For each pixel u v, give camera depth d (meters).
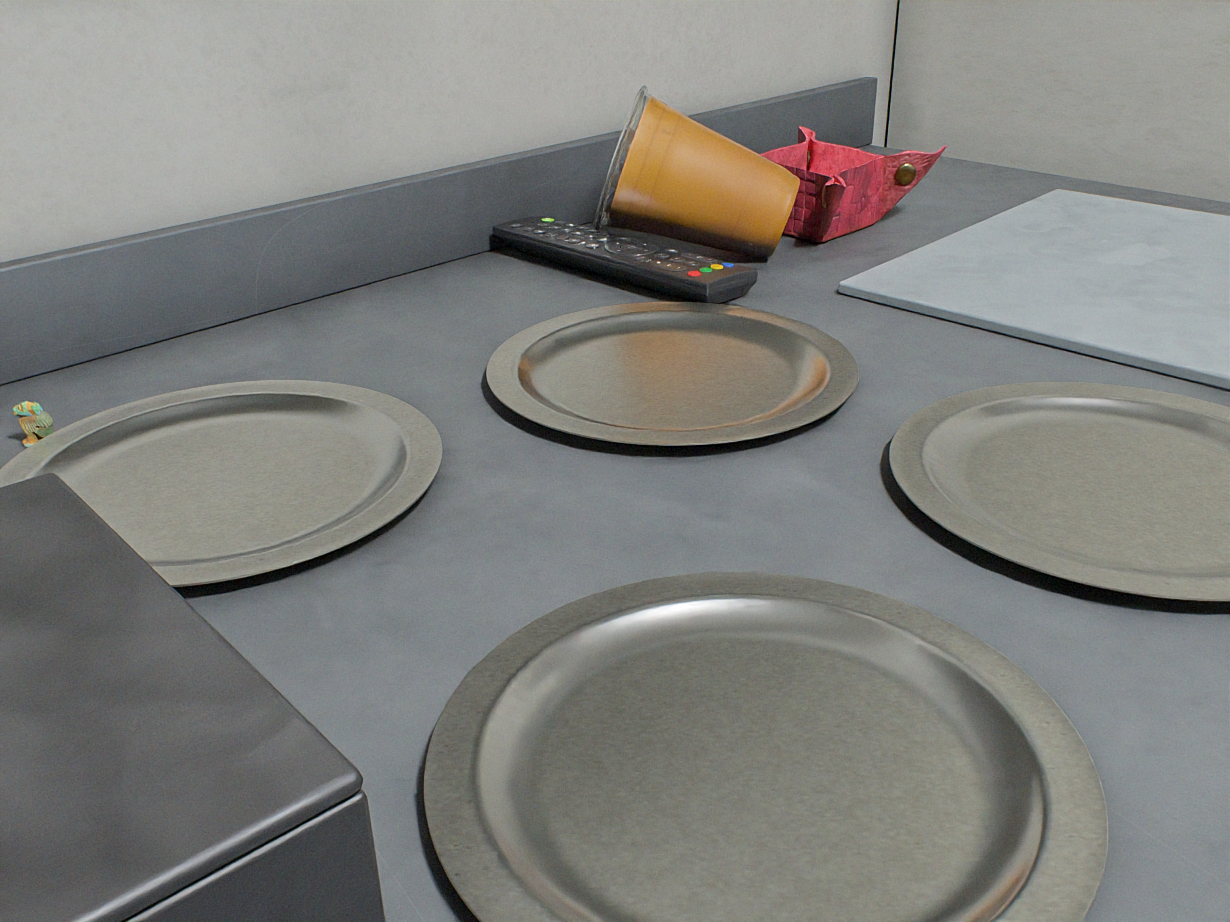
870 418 0.556
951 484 0.491
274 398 0.574
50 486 0.367
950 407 0.546
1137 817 0.323
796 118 1.002
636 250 0.736
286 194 0.705
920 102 1.090
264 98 0.676
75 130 0.609
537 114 0.822
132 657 0.286
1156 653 0.389
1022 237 0.790
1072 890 0.290
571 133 0.849
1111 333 0.628
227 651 0.288
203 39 0.641
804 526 0.467
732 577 0.419
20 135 0.592
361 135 0.728
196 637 0.293
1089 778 0.325
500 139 0.806
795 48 0.997
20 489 0.366
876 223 0.856
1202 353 0.600
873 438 0.537
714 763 0.343
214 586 0.435
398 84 0.735
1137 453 0.516
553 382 0.599
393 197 0.740
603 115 0.866
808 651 0.391
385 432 0.540
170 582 0.422
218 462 0.524
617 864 0.309
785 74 0.998
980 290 0.694
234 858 0.233
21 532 0.342
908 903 0.296
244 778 0.247
